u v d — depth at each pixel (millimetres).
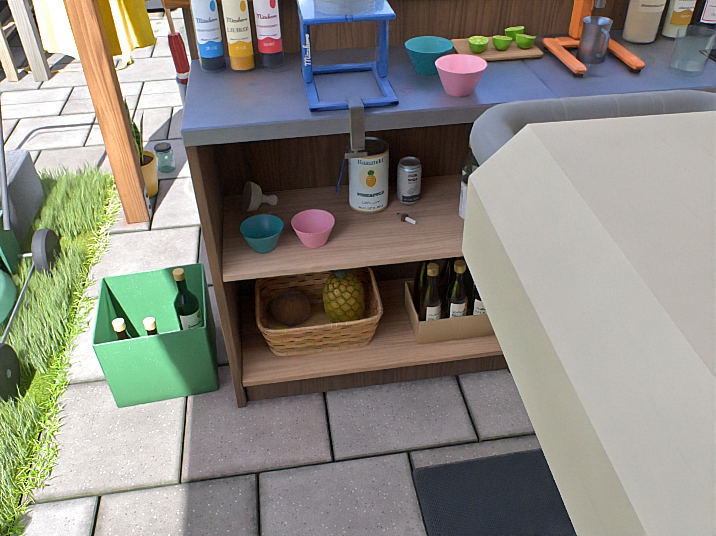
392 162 1874
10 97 3661
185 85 2558
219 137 1318
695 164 125
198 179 1391
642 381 89
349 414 1826
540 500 1597
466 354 1866
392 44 1663
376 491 1632
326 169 1856
